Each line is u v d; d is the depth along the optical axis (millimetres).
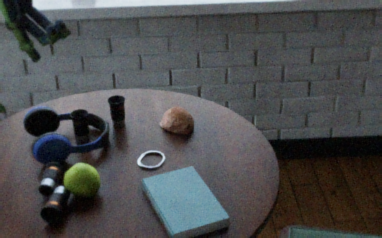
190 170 1205
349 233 1461
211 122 1408
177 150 1308
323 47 2299
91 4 1963
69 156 1298
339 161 2526
